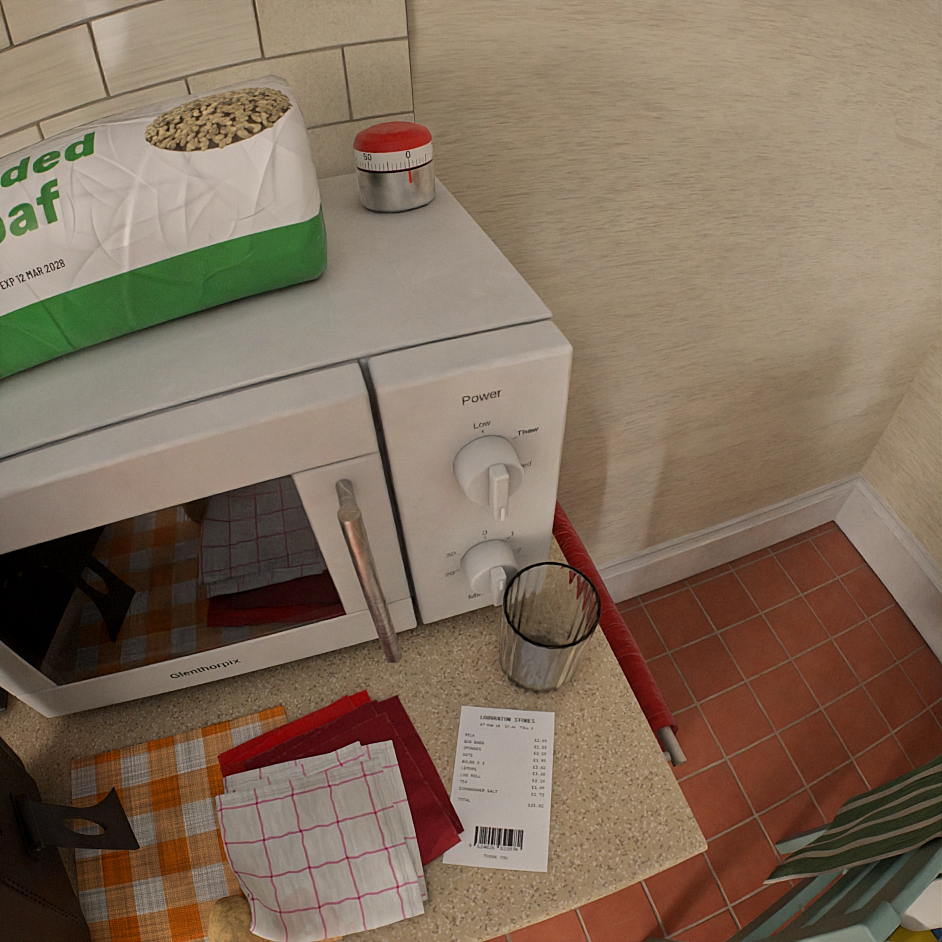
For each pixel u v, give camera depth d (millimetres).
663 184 691
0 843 229
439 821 369
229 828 350
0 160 252
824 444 1331
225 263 311
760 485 1360
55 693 378
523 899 337
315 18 437
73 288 279
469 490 327
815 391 1148
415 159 400
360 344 307
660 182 688
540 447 354
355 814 367
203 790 384
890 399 1294
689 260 796
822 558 1571
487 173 618
